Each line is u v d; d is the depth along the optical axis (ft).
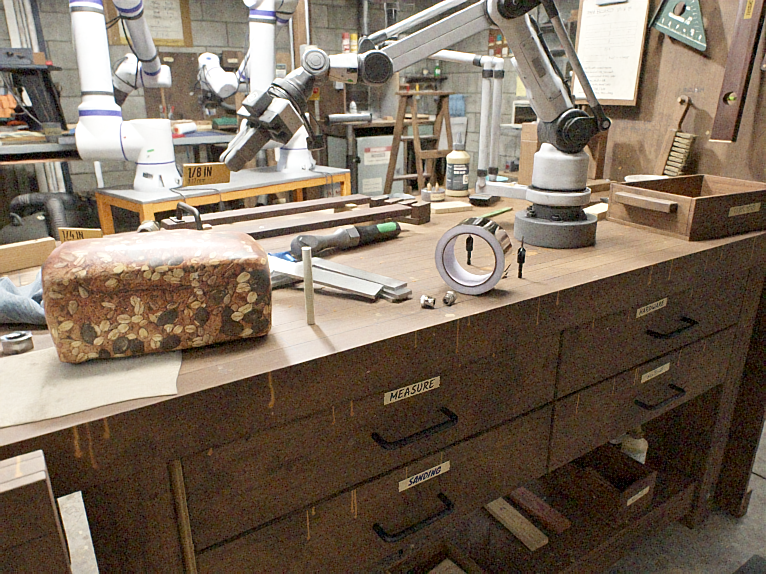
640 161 5.390
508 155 18.836
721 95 4.468
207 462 2.164
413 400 2.684
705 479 4.980
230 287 2.104
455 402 2.852
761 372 4.819
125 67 8.861
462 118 19.845
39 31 13.858
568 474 4.749
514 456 3.264
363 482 2.677
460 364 2.794
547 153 3.460
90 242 2.040
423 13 3.237
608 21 5.263
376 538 2.810
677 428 5.583
